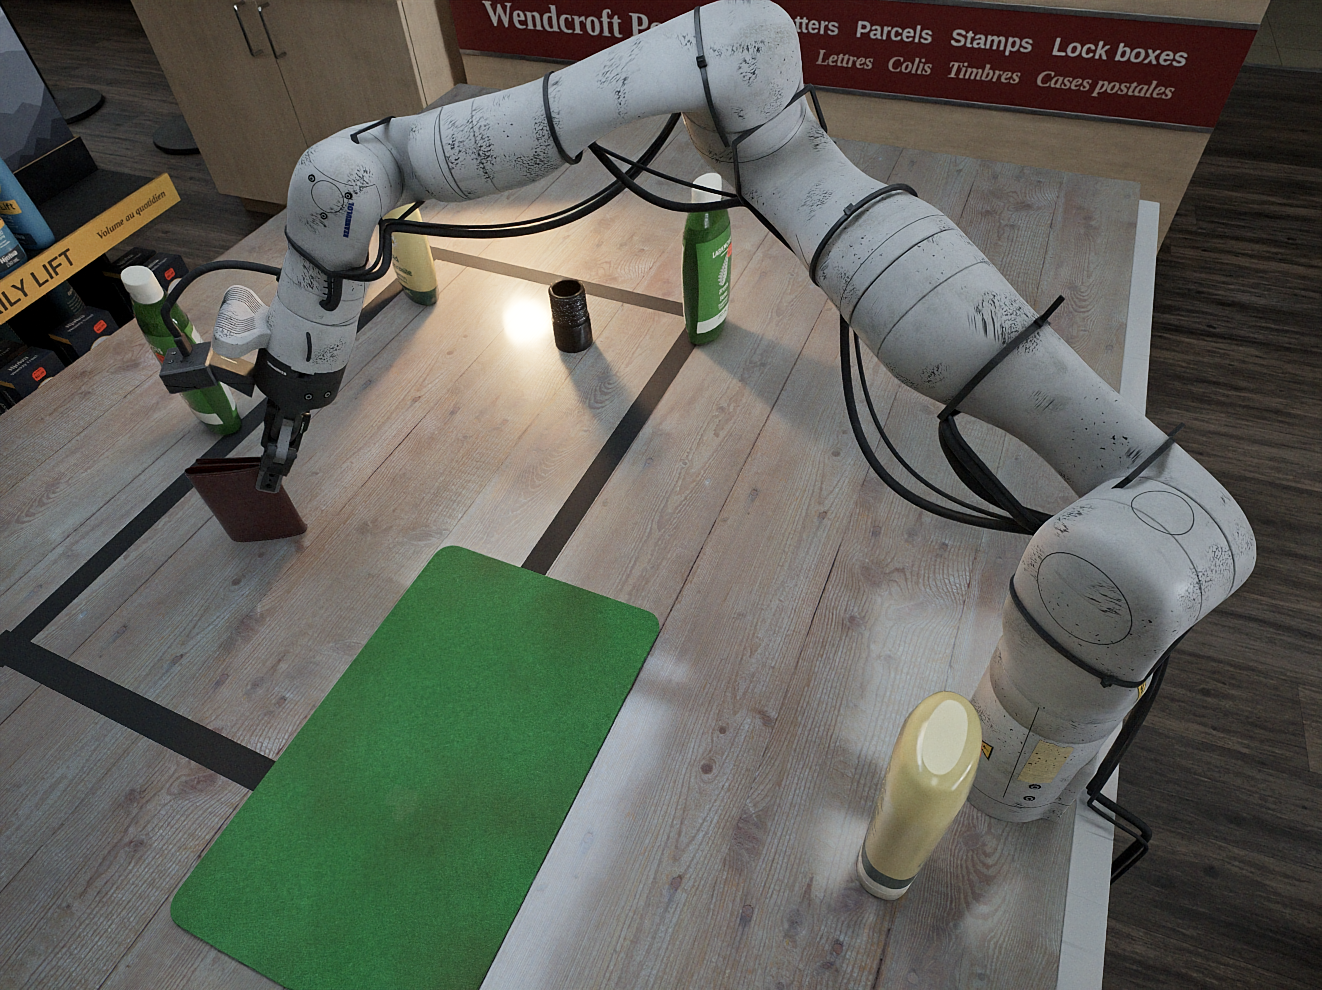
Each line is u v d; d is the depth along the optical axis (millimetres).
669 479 937
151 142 3395
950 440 533
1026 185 1339
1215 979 1249
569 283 1068
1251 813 1411
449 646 798
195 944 631
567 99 591
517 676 772
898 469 932
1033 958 601
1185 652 1622
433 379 1074
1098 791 658
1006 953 604
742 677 765
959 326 502
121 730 756
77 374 1115
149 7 2402
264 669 793
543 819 682
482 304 1181
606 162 669
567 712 746
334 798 701
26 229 1146
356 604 839
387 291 1214
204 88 2546
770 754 714
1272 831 1389
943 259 510
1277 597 1697
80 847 685
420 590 844
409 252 1111
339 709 757
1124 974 1259
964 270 507
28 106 1221
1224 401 2092
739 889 642
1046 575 485
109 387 1093
